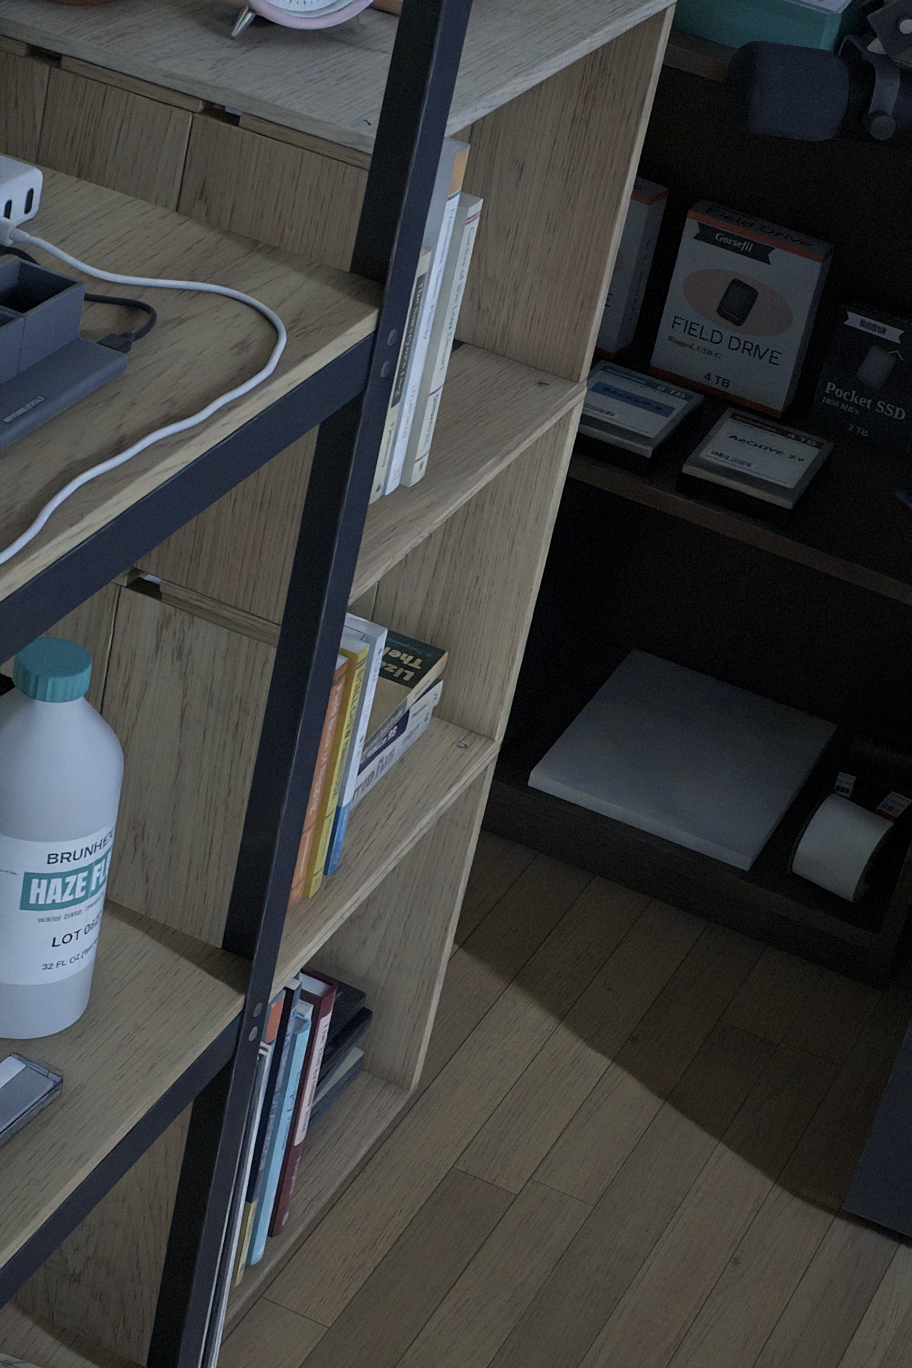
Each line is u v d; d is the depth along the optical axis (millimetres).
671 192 2641
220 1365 2026
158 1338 1831
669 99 2602
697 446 2526
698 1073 2425
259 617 1638
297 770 1559
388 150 1409
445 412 1909
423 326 1735
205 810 1718
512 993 2472
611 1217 2246
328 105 1503
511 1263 2178
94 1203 1520
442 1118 2311
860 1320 2193
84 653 1489
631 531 2809
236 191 1526
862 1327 2186
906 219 2559
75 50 1528
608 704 2749
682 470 2434
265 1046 1832
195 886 1746
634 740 2702
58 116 1551
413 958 2259
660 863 2591
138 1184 1870
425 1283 2141
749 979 2555
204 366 1321
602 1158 2306
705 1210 2273
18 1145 1487
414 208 1395
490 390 1952
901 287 2588
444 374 1786
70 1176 1474
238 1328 2062
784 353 2580
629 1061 2421
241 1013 1639
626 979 2520
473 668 2127
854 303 2552
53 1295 1951
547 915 2581
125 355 1294
